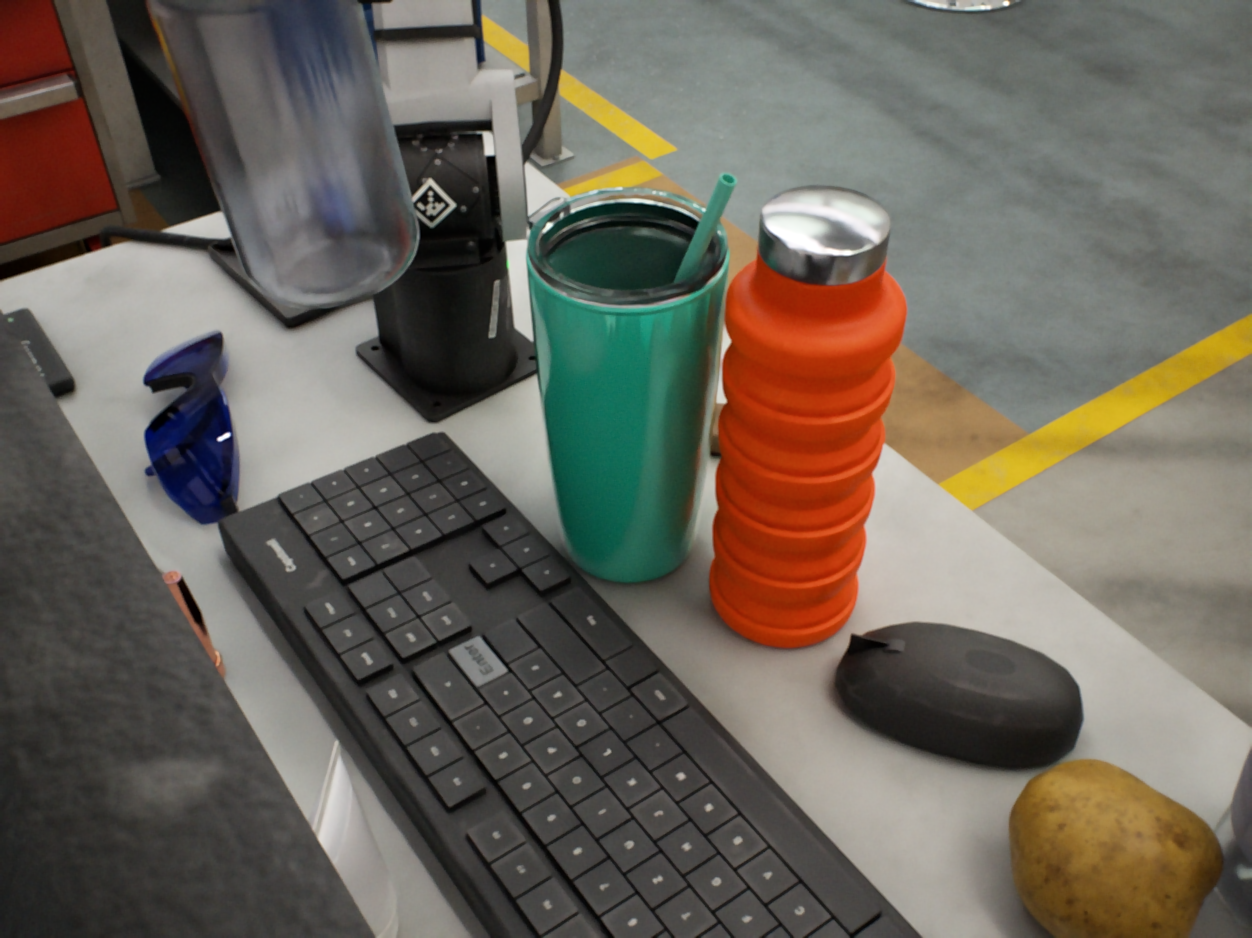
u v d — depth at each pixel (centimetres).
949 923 53.6
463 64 69.9
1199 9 323.3
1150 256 245.3
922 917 53.8
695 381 58.6
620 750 57.0
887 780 58.6
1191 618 180.6
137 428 76.5
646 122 284.6
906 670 59.0
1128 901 49.3
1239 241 248.6
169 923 7.6
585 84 297.7
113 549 9.8
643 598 66.6
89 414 77.5
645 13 325.2
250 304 85.6
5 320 11.9
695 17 323.3
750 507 59.0
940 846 56.2
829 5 327.8
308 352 81.8
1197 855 50.0
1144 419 211.3
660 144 277.5
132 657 9.1
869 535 69.8
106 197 220.5
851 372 52.4
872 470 57.9
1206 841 50.6
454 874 54.0
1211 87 293.8
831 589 61.6
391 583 64.3
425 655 61.2
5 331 11.8
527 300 85.8
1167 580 185.7
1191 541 191.3
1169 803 51.5
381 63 69.8
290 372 80.3
